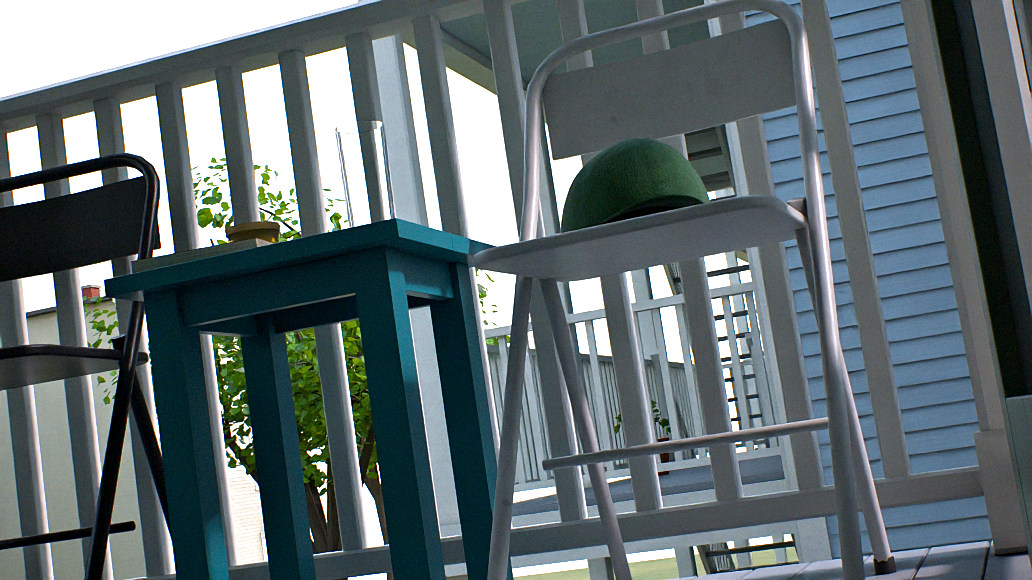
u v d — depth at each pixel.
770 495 2.026
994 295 0.983
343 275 1.836
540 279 1.915
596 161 1.747
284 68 2.331
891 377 1.989
